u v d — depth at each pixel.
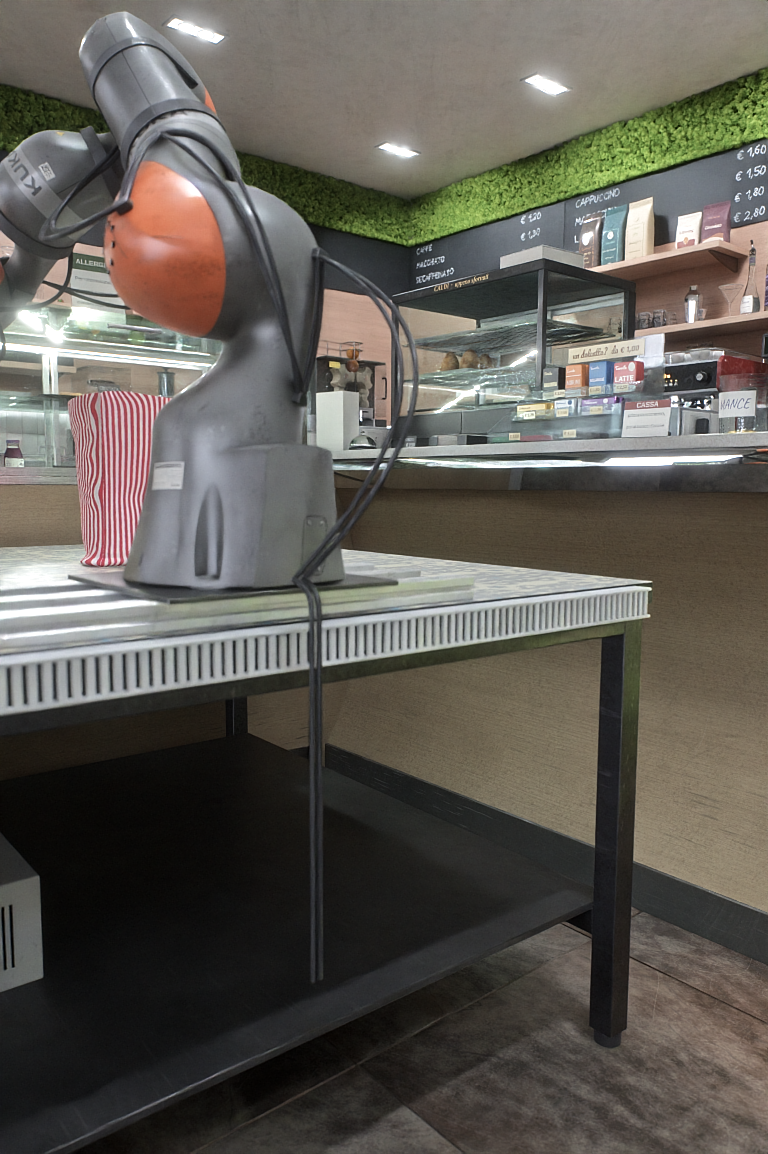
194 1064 1.010
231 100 4.340
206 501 0.932
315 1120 1.245
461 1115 1.256
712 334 4.225
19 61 3.950
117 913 1.363
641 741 1.964
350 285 5.607
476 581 1.333
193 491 0.932
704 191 4.262
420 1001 1.533
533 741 2.185
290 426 0.979
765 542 1.691
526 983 1.590
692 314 4.200
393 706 2.587
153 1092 0.963
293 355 0.946
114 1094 0.960
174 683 0.831
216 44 3.772
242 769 2.054
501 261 2.570
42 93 4.274
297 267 0.958
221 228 0.905
